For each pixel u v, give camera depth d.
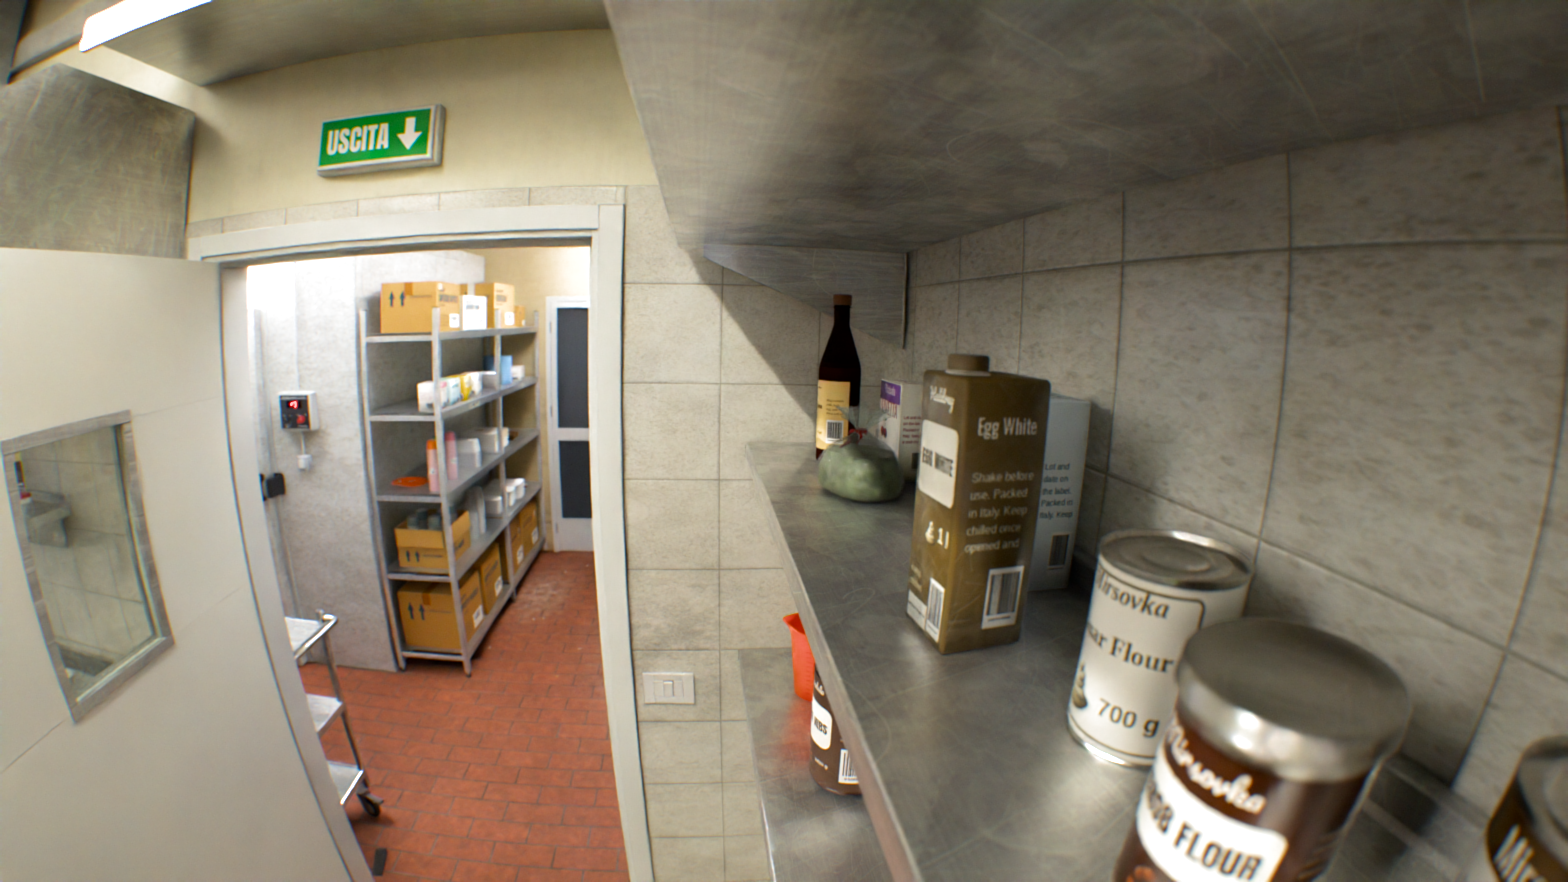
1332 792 0.139
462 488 3.176
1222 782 0.165
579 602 4.195
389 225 1.120
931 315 1.035
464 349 4.322
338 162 1.058
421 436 3.585
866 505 0.840
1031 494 0.437
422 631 3.088
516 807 2.184
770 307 1.271
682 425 1.288
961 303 0.910
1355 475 0.285
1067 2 0.204
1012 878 0.232
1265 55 0.202
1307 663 0.184
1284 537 0.342
